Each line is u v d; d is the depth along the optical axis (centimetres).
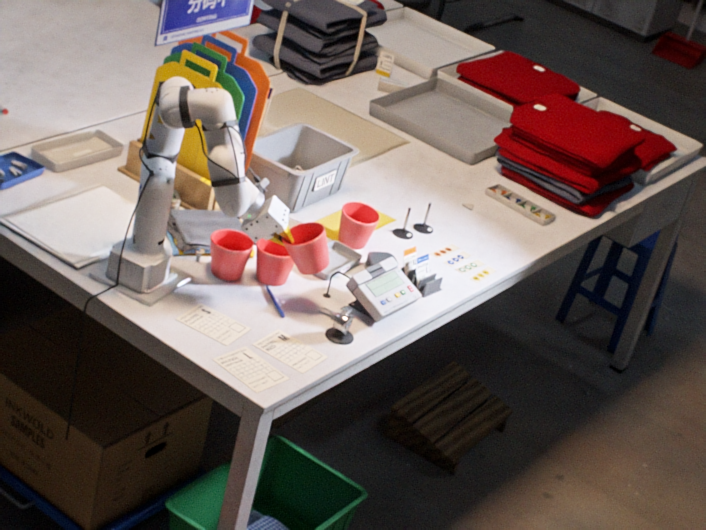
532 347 529.0
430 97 478.4
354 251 369.4
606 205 430.1
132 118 415.0
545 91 484.3
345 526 397.8
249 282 348.8
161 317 326.7
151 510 385.3
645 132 483.0
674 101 797.8
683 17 898.2
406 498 434.4
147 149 331.2
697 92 820.0
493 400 475.7
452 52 521.5
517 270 386.2
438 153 440.7
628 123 488.0
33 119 400.5
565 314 548.0
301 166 407.4
